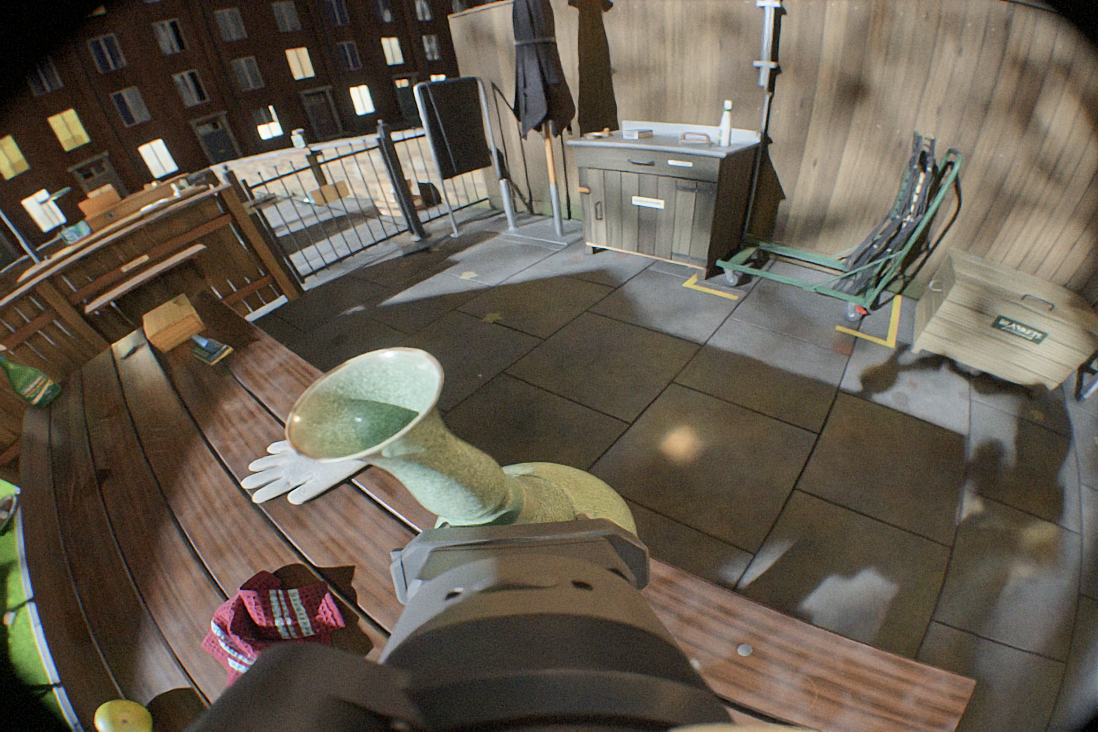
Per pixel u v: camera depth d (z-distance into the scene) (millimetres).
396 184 2551
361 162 3768
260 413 625
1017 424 1277
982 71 917
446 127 2258
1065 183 1043
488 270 2435
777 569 1013
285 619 334
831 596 924
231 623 302
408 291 2318
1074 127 832
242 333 834
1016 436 1234
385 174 3744
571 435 1446
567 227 2874
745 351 1729
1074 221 1125
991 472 1136
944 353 1535
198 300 1023
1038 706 485
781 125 1696
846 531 1072
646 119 2060
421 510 479
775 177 1963
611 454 1373
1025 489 1053
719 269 2293
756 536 1101
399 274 2509
